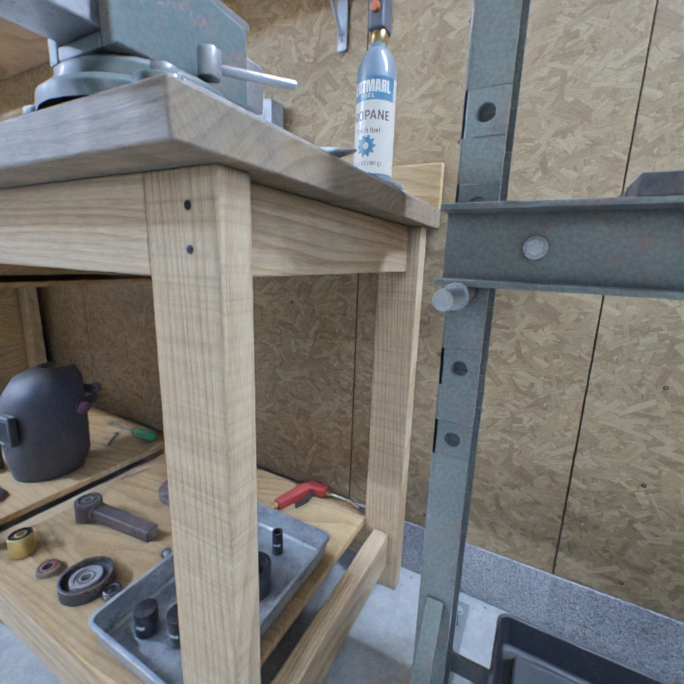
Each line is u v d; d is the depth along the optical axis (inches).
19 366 63.52
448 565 21.27
